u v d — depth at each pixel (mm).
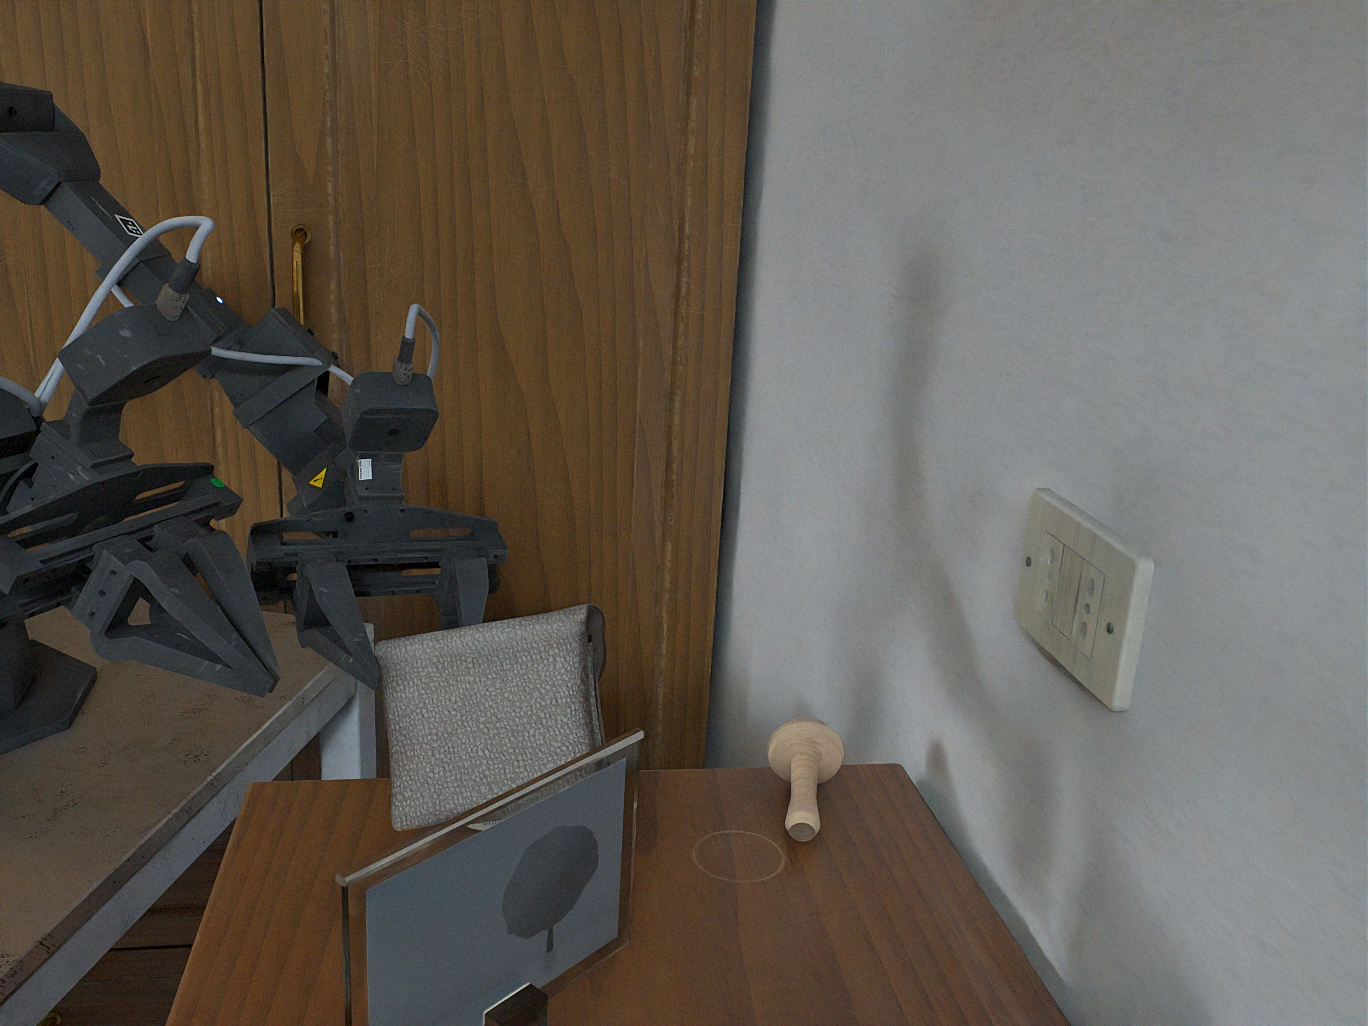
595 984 628
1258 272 497
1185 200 549
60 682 936
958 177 808
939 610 836
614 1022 602
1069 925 651
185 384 1329
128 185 1258
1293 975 473
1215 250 526
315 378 798
